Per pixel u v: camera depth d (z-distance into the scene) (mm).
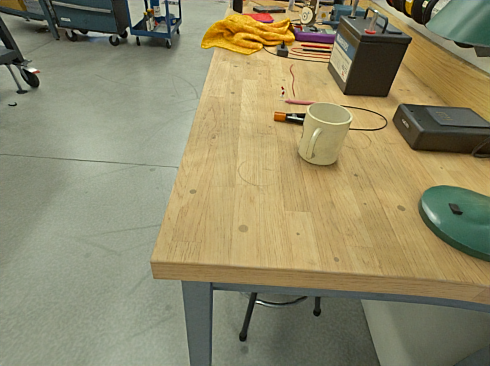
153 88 2780
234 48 1058
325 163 575
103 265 1372
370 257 425
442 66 874
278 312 1268
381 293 469
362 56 772
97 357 1099
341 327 1242
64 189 1715
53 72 2855
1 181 1728
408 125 664
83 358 1096
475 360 664
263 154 595
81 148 2013
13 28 3583
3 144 1980
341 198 514
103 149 2023
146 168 1909
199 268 402
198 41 3921
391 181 561
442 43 917
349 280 413
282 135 655
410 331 968
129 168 1896
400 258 428
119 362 1090
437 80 889
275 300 1306
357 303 1327
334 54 921
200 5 5478
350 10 1315
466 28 301
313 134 516
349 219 478
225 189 508
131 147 2065
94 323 1182
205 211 466
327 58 1061
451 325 808
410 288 422
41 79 2723
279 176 546
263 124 685
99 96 2578
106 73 2942
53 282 1297
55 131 2137
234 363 1112
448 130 624
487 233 450
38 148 1977
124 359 1098
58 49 3293
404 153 637
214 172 540
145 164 1938
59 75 2819
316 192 521
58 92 2571
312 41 1190
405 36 752
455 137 623
